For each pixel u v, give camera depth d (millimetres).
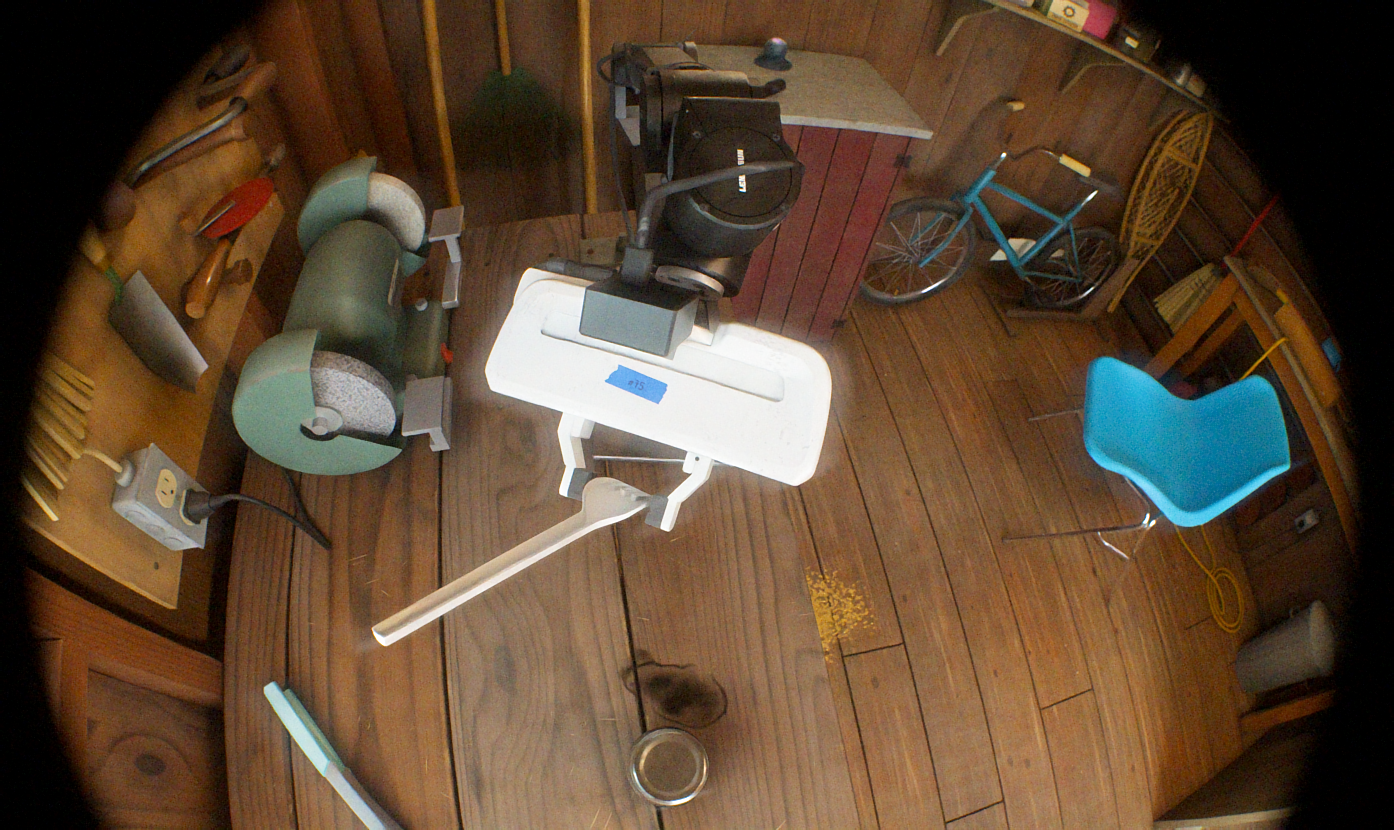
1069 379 1965
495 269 738
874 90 1176
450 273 666
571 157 1501
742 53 1204
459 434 627
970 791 1330
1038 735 1399
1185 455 1303
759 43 1230
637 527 598
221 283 439
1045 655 1499
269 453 476
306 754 451
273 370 386
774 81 1067
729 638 558
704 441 315
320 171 863
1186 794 1313
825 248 1482
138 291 341
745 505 618
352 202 528
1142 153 1530
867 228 1426
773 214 245
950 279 1888
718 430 314
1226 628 1563
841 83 1171
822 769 511
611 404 320
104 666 330
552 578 569
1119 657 1508
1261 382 1051
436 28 929
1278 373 1194
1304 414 1108
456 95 1214
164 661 390
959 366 1916
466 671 523
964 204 1560
